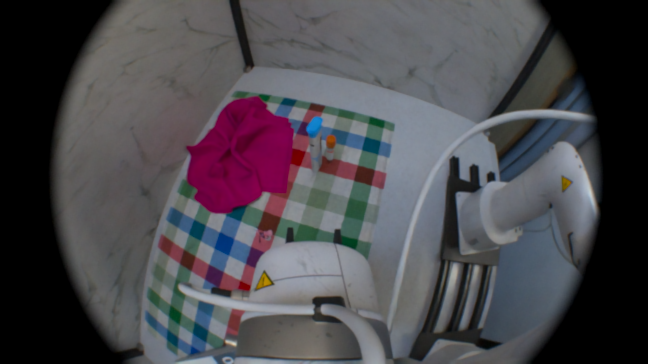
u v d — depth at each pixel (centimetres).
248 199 37.3
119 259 21.9
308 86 51.9
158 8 16.0
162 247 33.5
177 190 39.3
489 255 31.1
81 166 12.6
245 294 9.9
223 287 31.5
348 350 5.3
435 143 45.1
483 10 20.1
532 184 16.9
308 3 34.3
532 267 49.6
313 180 40.7
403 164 42.6
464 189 37.4
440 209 38.4
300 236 36.3
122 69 16.1
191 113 40.1
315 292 8.7
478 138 46.6
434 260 34.1
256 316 6.9
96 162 16.1
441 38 32.4
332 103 49.3
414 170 42.0
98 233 16.8
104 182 18.7
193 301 29.4
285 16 38.6
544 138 45.2
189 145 42.9
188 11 23.6
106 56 11.3
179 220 36.4
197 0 23.6
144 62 20.5
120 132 20.9
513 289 56.9
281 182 40.4
